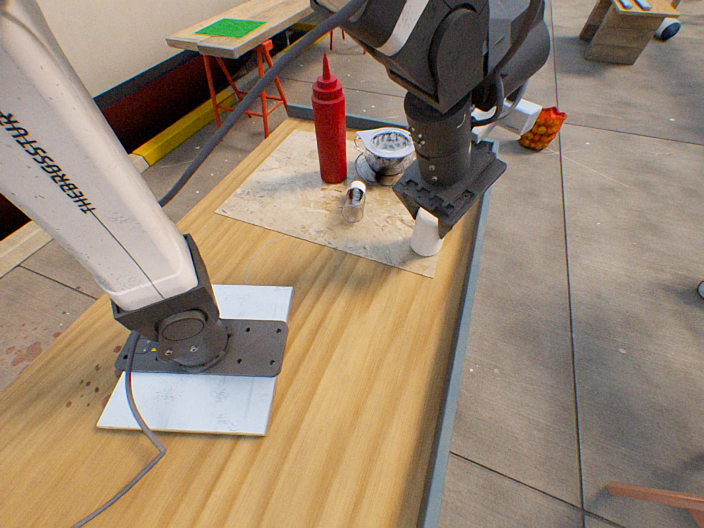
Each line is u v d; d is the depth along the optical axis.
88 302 1.331
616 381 1.096
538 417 1.027
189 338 0.256
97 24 1.463
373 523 0.267
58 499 0.281
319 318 0.393
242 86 2.514
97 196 0.153
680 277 1.373
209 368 0.325
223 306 0.385
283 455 0.300
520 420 1.022
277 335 0.349
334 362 0.357
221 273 0.440
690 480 0.915
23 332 1.246
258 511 0.273
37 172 0.134
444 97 0.200
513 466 0.943
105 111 1.733
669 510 0.873
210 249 0.468
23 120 0.119
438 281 0.426
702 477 0.920
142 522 0.270
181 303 0.227
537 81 2.692
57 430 0.316
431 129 0.241
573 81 2.683
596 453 0.961
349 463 0.295
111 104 1.742
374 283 0.425
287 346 0.370
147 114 2.103
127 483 0.287
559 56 3.054
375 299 0.409
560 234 1.547
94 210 0.157
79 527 0.265
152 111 2.133
